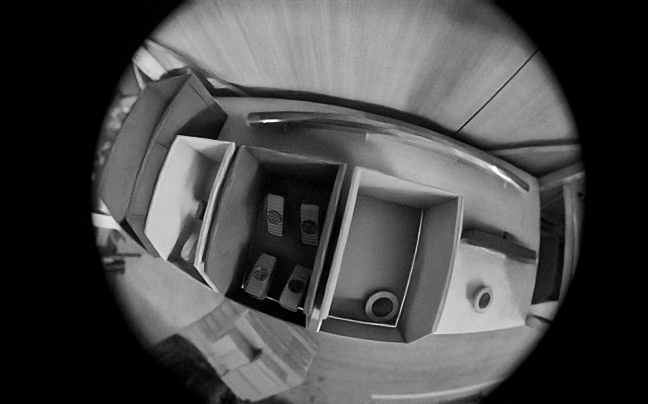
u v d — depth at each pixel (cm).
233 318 104.1
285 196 27.3
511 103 21.2
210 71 31.3
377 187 26.2
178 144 23.7
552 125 19.0
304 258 30.3
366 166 34.4
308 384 120.6
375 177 22.4
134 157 26.1
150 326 123.1
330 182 29.8
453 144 29.5
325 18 18.7
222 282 22.2
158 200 21.5
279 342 102.6
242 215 26.2
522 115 21.9
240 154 21.6
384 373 123.7
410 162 34.7
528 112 20.4
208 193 32.9
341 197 30.0
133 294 131.4
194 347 123.6
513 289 27.9
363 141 35.6
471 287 28.8
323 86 34.2
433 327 16.7
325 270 30.2
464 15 12.4
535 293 38.2
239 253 26.8
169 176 23.2
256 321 102.5
